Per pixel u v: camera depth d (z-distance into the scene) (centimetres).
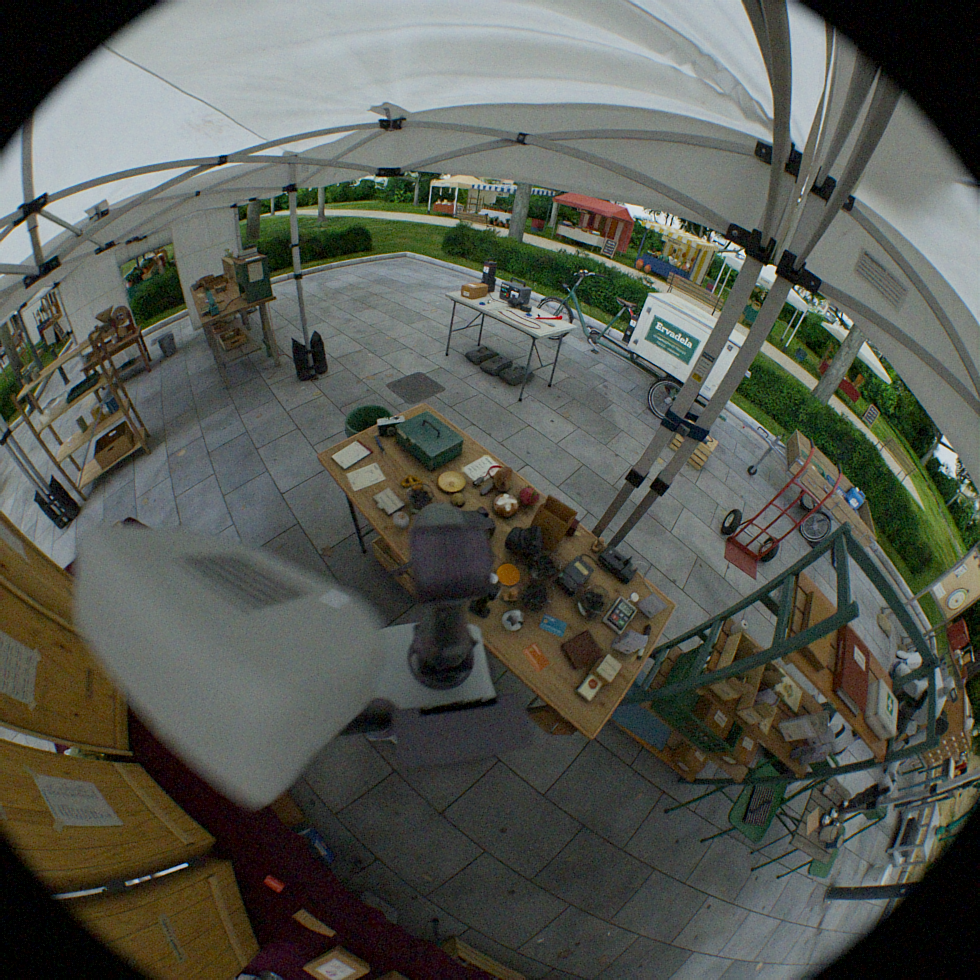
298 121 77.1
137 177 56.3
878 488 268.5
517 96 50.1
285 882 35.5
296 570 16.6
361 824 94.4
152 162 54.1
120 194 58.3
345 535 192.6
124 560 7.3
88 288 167.3
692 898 59.8
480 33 24.5
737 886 55.8
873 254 23.1
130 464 193.5
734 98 17.9
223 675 6.1
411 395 291.2
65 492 132.9
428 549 32.4
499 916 66.7
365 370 311.6
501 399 305.5
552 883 80.6
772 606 78.0
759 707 63.8
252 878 32.6
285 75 37.7
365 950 24.3
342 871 74.8
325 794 100.7
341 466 130.1
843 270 32.8
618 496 111.8
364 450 136.9
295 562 175.3
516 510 124.5
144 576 7.3
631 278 481.4
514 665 90.8
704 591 198.5
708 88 20.0
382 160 101.1
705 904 53.5
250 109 57.8
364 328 378.3
